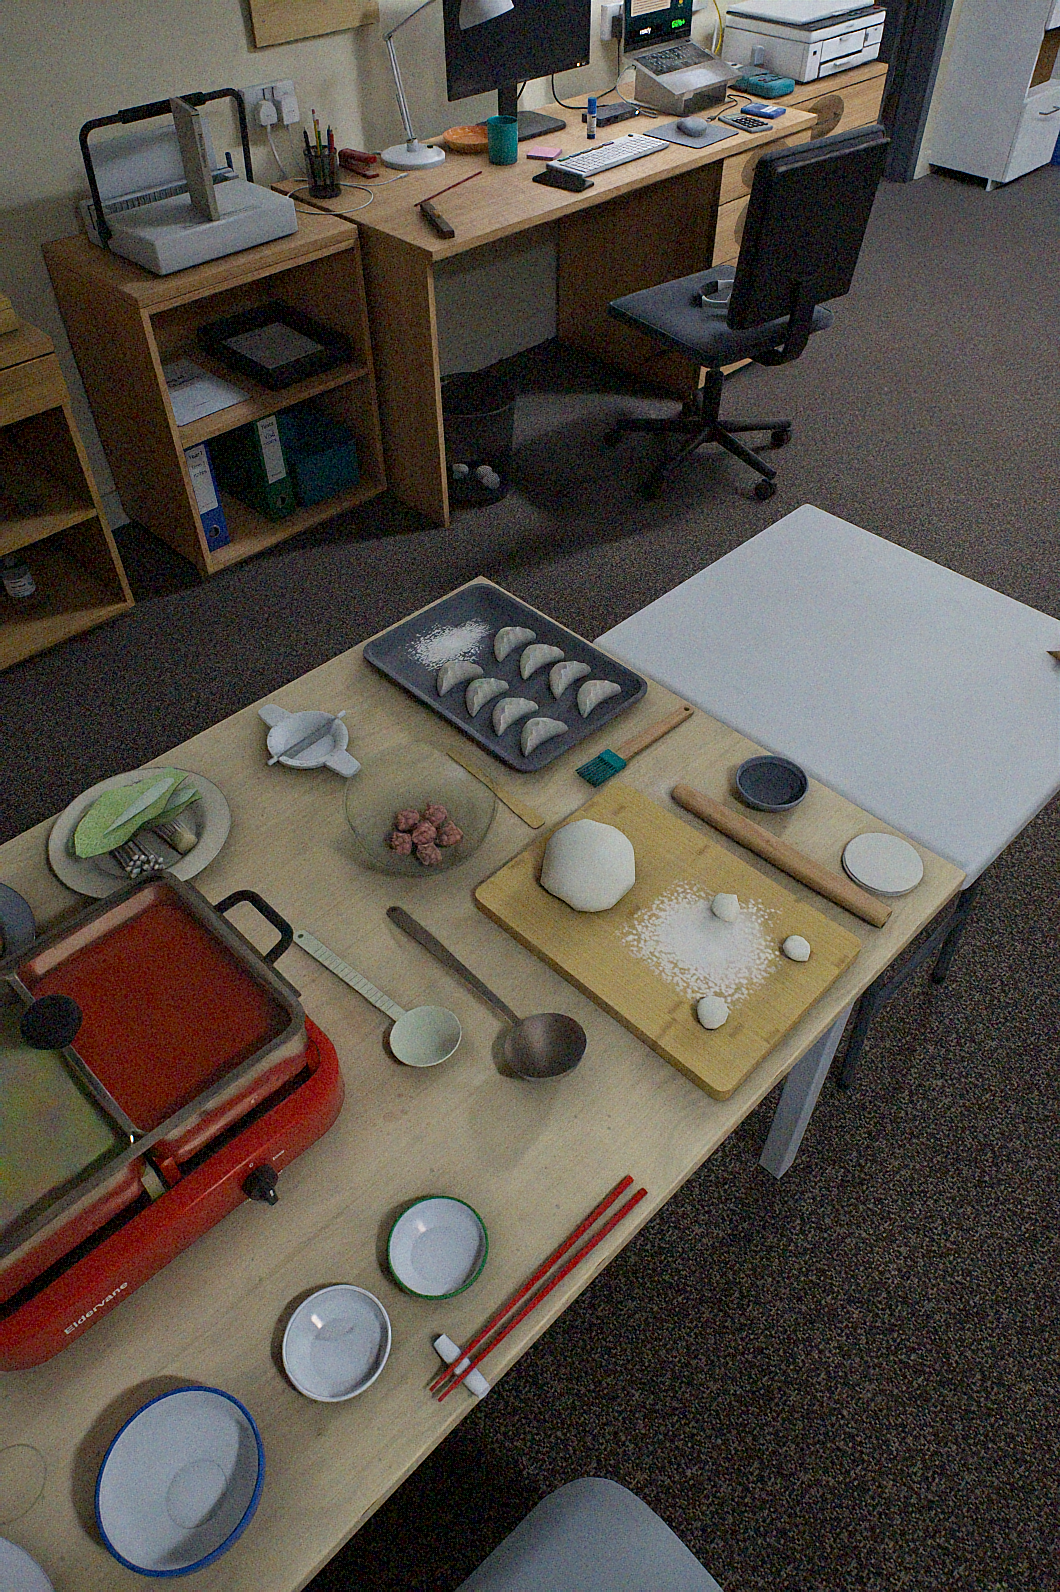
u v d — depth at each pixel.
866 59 3.634
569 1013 1.087
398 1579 1.372
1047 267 4.301
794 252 2.589
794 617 1.565
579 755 1.341
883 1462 1.461
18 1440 0.827
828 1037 1.416
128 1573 0.770
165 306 2.342
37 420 2.468
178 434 2.523
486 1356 0.868
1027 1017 1.938
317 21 2.682
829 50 3.474
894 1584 1.369
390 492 3.125
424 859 1.199
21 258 2.497
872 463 3.260
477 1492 1.437
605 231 3.429
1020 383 3.618
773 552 1.678
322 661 2.617
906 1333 1.574
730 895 1.140
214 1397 0.804
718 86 3.275
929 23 4.558
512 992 1.104
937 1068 1.868
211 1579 0.767
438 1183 0.966
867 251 4.412
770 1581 1.371
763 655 1.506
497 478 3.131
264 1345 0.873
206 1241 0.930
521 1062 1.037
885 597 1.599
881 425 3.420
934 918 2.089
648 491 3.097
